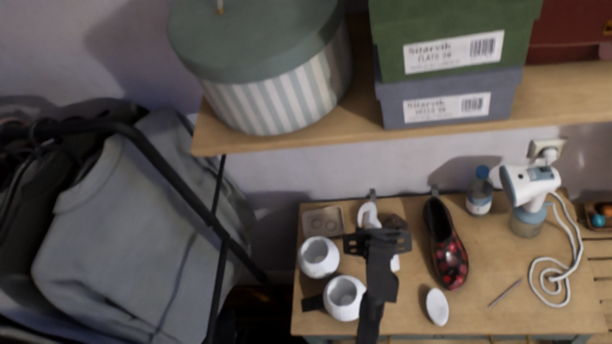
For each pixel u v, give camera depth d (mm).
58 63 1080
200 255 1346
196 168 1198
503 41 588
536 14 548
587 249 1366
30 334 1250
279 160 1375
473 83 642
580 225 1408
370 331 949
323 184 1477
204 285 1382
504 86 644
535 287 1245
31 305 949
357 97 796
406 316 1275
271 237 1836
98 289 998
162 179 1087
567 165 1325
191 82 1112
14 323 1087
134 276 1097
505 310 1230
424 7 564
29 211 892
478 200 1296
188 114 1214
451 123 724
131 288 1087
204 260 1368
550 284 1241
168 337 1268
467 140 1250
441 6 559
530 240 1316
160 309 1205
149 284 1142
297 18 681
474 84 644
